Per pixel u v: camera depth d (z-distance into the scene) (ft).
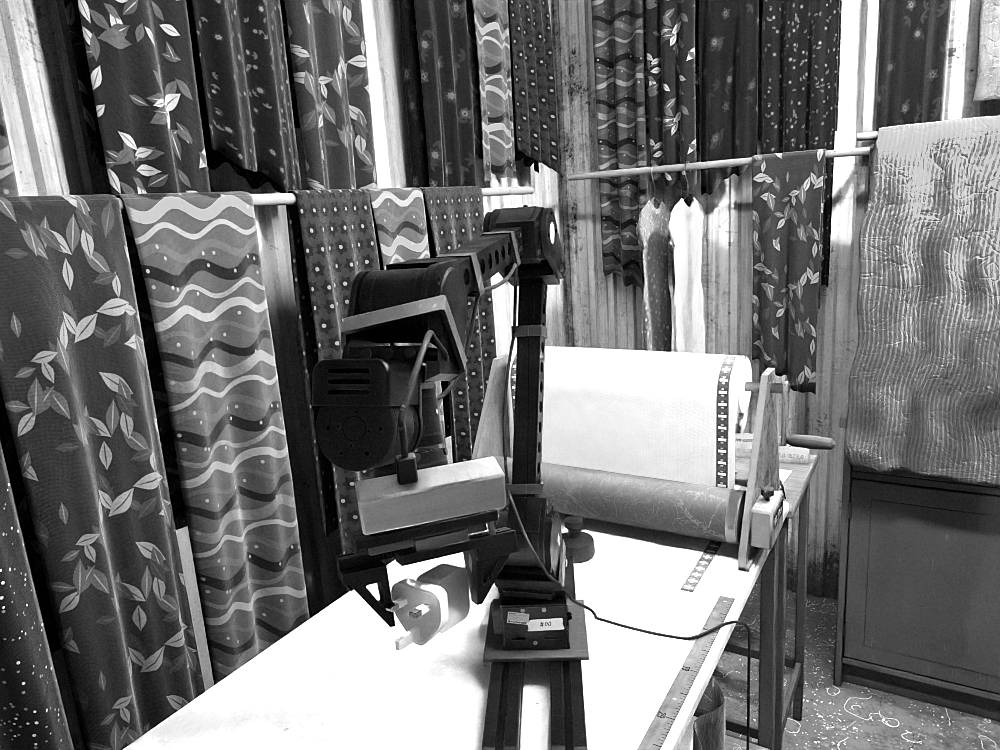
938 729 6.189
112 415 3.373
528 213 2.852
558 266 3.095
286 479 4.299
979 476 5.420
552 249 2.969
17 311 3.000
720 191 7.855
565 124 8.564
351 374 1.522
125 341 3.365
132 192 3.788
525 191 6.668
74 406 3.184
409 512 1.415
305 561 5.550
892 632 6.415
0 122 3.178
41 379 3.079
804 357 6.957
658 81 7.558
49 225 3.108
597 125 7.940
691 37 7.252
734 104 7.224
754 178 6.826
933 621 6.214
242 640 4.111
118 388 3.373
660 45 7.456
